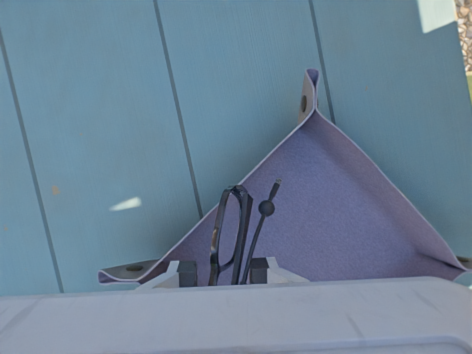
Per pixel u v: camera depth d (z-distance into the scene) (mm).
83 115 251
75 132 251
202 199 258
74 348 93
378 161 263
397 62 260
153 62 251
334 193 261
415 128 263
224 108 255
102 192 254
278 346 93
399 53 260
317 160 258
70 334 99
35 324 104
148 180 255
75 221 254
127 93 252
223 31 253
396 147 263
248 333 97
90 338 97
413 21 259
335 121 260
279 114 258
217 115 255
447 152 265
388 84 261
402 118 262
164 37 251
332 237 263
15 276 254
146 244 258
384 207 248
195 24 252
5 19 245
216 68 254
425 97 262
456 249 270
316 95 210
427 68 261
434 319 102
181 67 253
